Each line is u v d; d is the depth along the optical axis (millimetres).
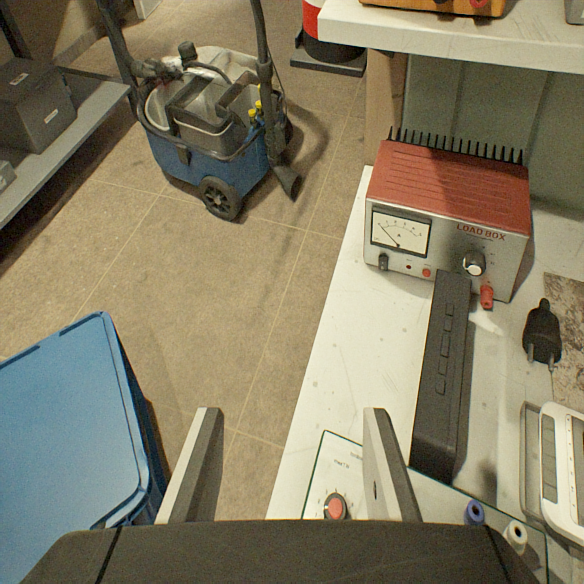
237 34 2695
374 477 151
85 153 2071
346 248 670
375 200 576
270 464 1262
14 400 1071
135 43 2654
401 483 139
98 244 1746
